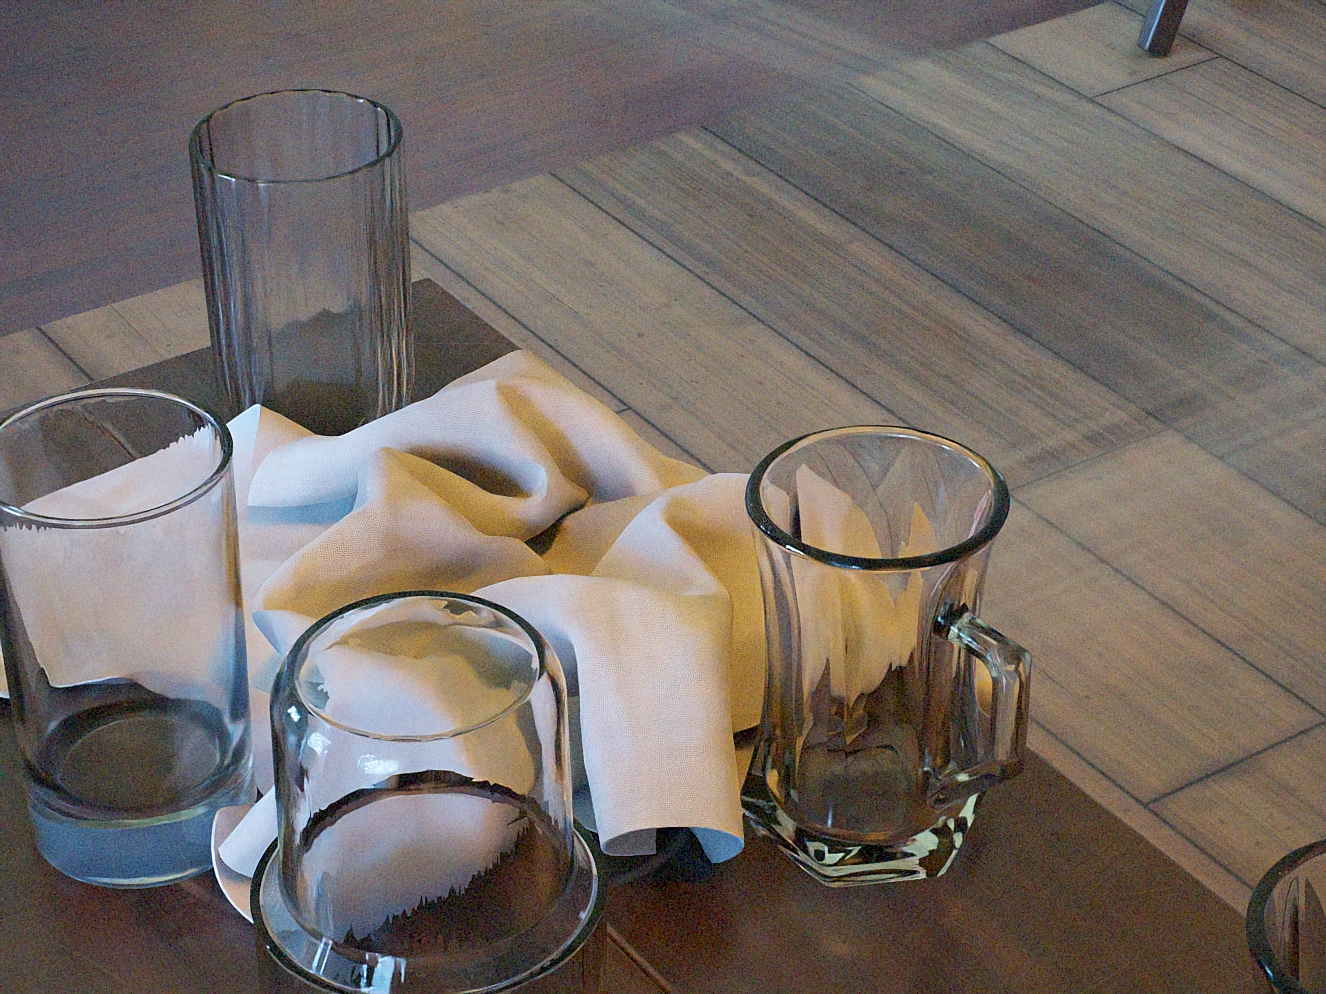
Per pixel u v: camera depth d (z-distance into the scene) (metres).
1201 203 2.770
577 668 0.833
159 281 2.658
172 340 2.574
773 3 3.134
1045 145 2.867
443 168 2.833
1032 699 2.156
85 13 3.119
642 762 0.812
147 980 0.795
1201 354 2.548
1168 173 2.819
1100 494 2.373
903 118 2.915
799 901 0.820
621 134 2.889
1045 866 0.831
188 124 2.910
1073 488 2.380
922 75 2.992
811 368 2.532
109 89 2.973
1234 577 2.279
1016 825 0.846
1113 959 0.800
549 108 2.935
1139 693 2.161
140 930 0.811
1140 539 2.321
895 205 2.769
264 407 0.983
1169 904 0.818
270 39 3.066
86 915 0.816
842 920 0.813
